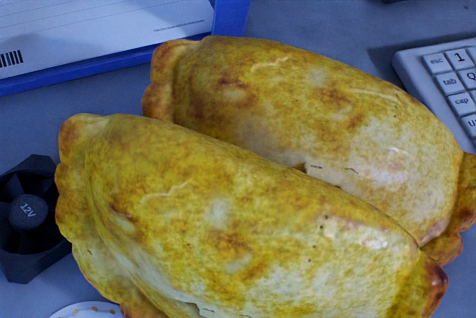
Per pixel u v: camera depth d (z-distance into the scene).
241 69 0.397
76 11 0.542
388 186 0.394
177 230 0.343
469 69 0.532
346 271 0.348
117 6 0.549
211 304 0.354
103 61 0.507
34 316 0.411
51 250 0.419
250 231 0.337
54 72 0.497
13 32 0.523
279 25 0.562
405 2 0.593
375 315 0.370
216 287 0.347
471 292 0.449
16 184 0.443
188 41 0.424
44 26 0.530
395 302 0.369
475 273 0.457
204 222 0.342
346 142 0.388
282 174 0.347
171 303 0.376
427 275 0.358
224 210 0.340
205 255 0.343
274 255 0.340
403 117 0.407
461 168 0.428
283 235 0.338
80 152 0.369
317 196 0.344
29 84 0.494
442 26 0.582
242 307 0.351
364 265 0.350
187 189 0.341
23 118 0.487
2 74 0.501
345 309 0.359
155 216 0.344
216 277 0.345
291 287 0.344
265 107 0.389
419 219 0.409
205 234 0.341
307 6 0.577
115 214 0.352
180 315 0.383
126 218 0.349
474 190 0.417
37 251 0.424
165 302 0.381
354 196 0.357
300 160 0.385
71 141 0.367
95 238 0.389
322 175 0.385
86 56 0.518
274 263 0.341
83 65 0.503
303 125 0.387
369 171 0.390
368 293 0.358
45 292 0.420
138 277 0.384
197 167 0.340
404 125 0.405
